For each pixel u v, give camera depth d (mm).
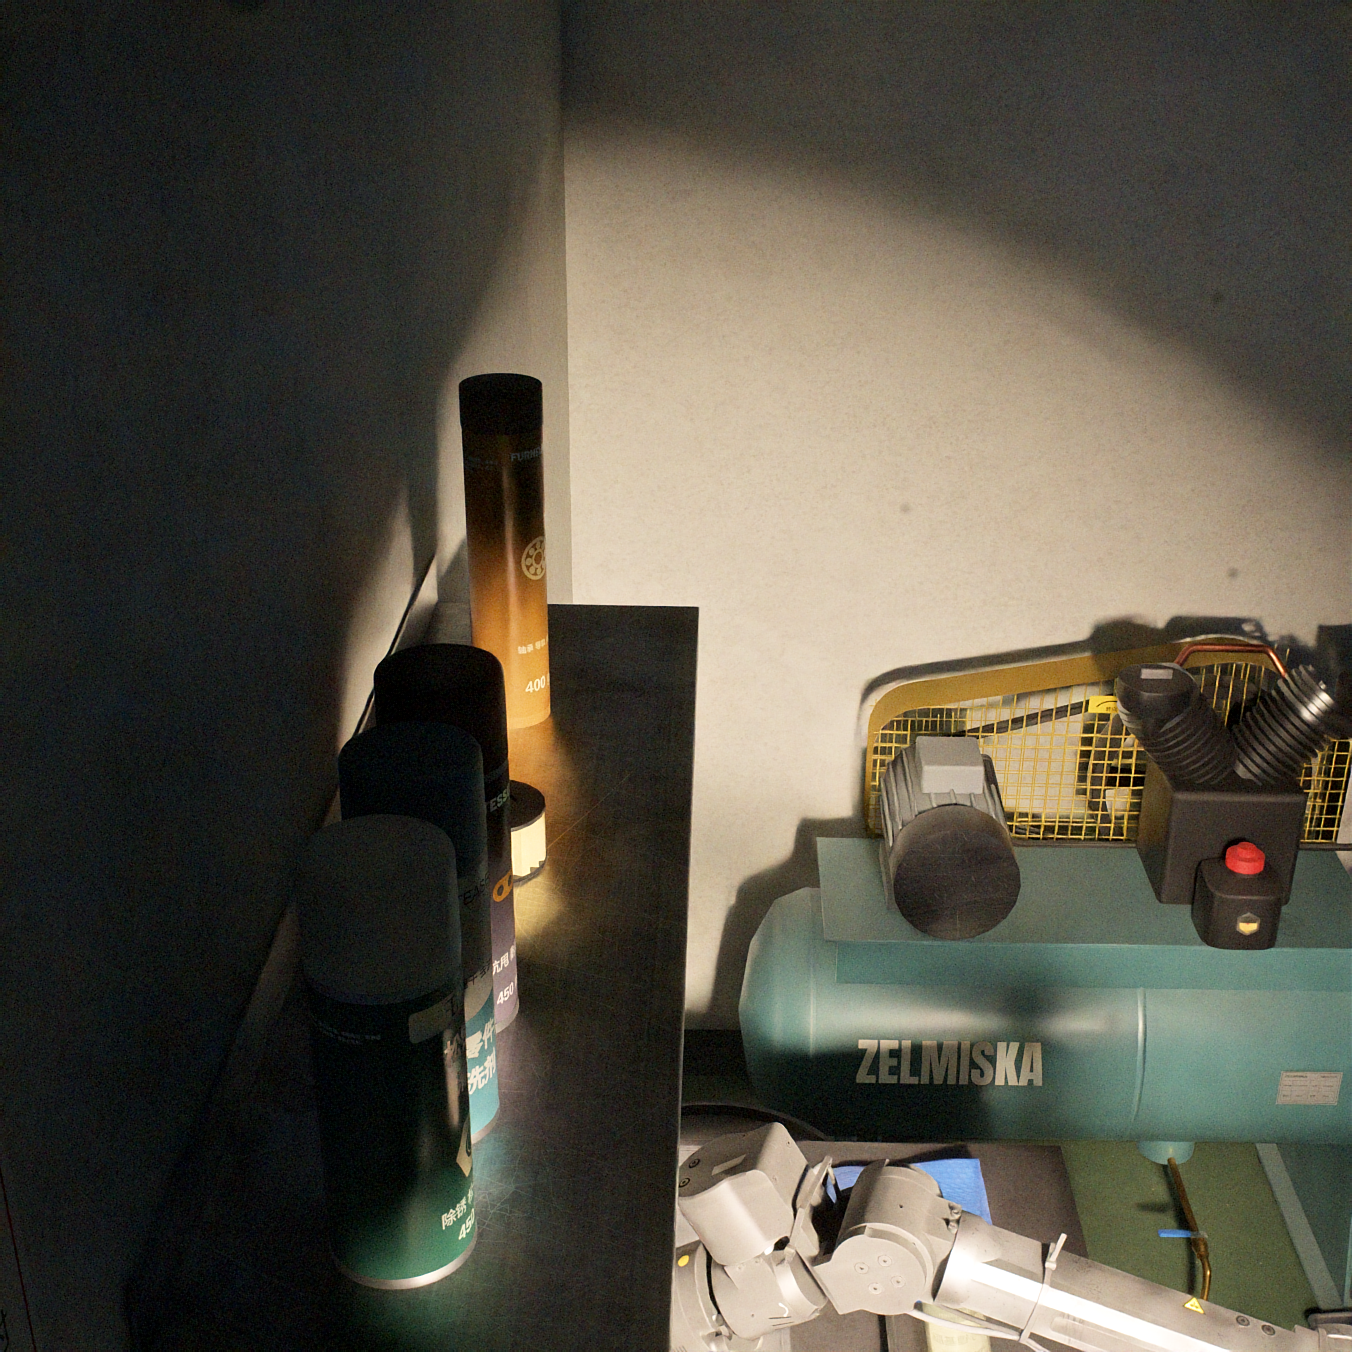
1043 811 2861
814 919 2746
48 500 644
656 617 1482
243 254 900
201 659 838
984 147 2676
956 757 2641
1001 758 2927
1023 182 2697
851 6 2592
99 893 704
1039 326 2790
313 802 1078
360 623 1211
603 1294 794
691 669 1391
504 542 1233
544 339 2434
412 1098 754
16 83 608
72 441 667
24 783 626
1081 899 2738
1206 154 2679
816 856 3197
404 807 794
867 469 2890
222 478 869
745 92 2643
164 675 783
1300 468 2887
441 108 1518
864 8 2593
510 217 2022
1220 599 2985
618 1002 993
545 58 2382
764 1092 2764
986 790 2670
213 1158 851
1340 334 2795
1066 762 3116
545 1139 887
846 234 2731
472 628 1277
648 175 2694
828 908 2702
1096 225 2724
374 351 1243
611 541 2944
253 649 932
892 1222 1048
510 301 2036
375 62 1229
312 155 1046
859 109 2653
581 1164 871
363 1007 731
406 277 1364
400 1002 732
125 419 725
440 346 1535
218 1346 763
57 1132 663
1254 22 2600
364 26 1190
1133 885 2778
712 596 2985
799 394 2838
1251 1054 2674
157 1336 767
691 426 2860
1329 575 2966
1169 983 2680
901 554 2952
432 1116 764
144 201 745
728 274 2757
